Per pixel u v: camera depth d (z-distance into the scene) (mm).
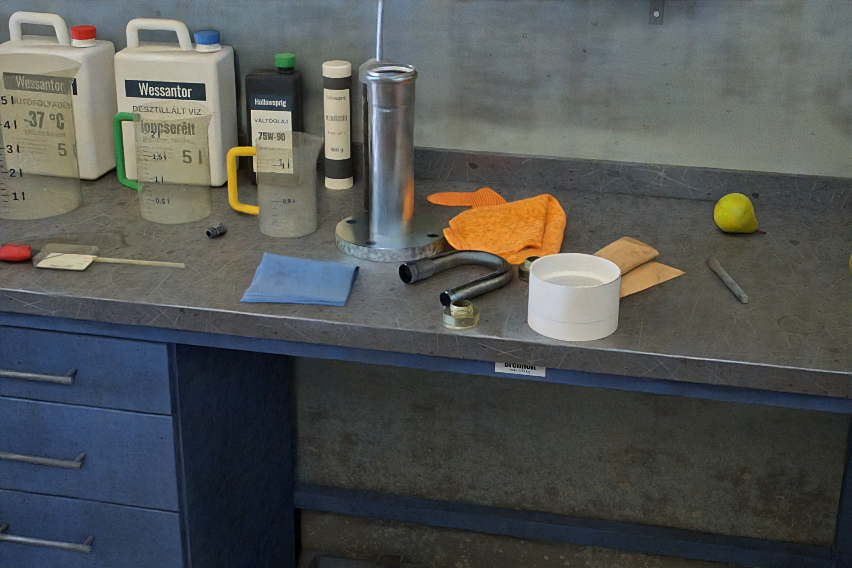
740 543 2709
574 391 2736
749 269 2197
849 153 2434
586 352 1926
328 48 2575
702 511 2776
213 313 2037
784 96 2421
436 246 2244
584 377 1988
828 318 2019
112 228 2353
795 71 2400
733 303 2069
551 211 2353
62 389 2204
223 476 2431
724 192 2493
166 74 2483
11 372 2165
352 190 2549
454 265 2182
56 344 2173
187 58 2469
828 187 2448
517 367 2005
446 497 2899
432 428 2842
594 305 1922
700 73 2438
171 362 2154
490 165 2573
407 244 2224
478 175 2586
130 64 2488
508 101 2537
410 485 2908
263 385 2611
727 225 2321
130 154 2557
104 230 2343
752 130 2457
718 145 2481
